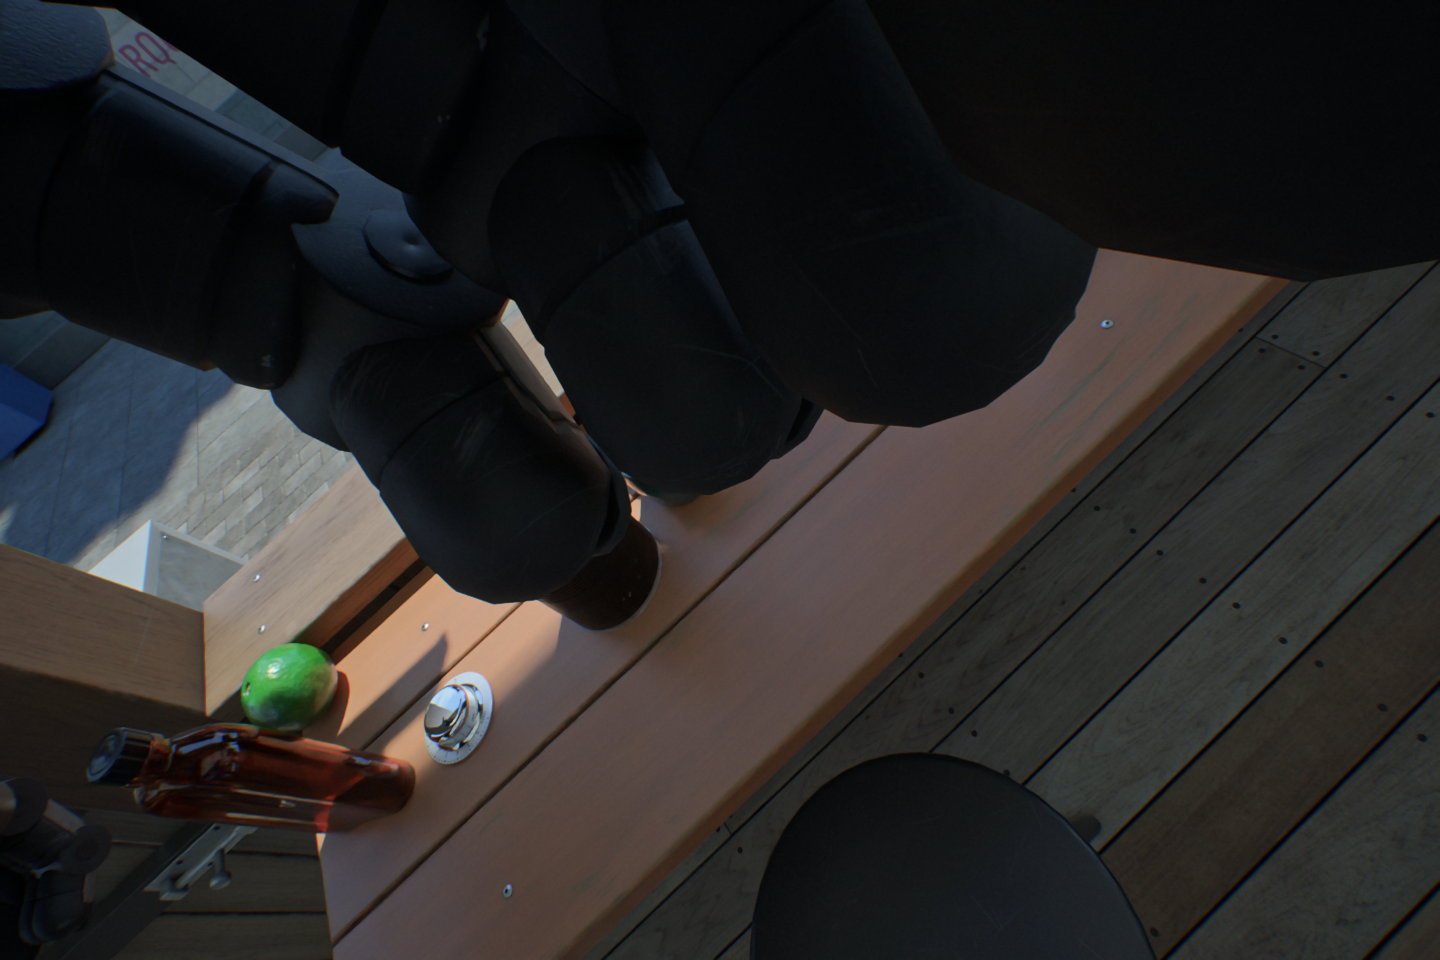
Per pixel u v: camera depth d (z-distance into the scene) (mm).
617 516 83
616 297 58
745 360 58
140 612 669
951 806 576
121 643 627
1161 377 469
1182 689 1152
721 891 1300
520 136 61
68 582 625
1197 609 1201
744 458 63
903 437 531
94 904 375
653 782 478
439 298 76
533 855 489
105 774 403
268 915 1016
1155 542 1282
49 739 579
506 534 71
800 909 586
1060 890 519
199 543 1277
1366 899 946
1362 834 978
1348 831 986
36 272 66
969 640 1336
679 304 58
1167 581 1242
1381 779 998
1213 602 1196
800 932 577
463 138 63
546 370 689
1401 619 1078
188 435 3352
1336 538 1166
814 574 505
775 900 596
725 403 59
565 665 559
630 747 499
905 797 594
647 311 58
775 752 455
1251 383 1352
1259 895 992
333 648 707
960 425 516
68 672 566
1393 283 1333
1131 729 1155
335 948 519
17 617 562
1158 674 1177
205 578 1233
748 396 59
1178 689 1155
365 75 56
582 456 78
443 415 71
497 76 58
